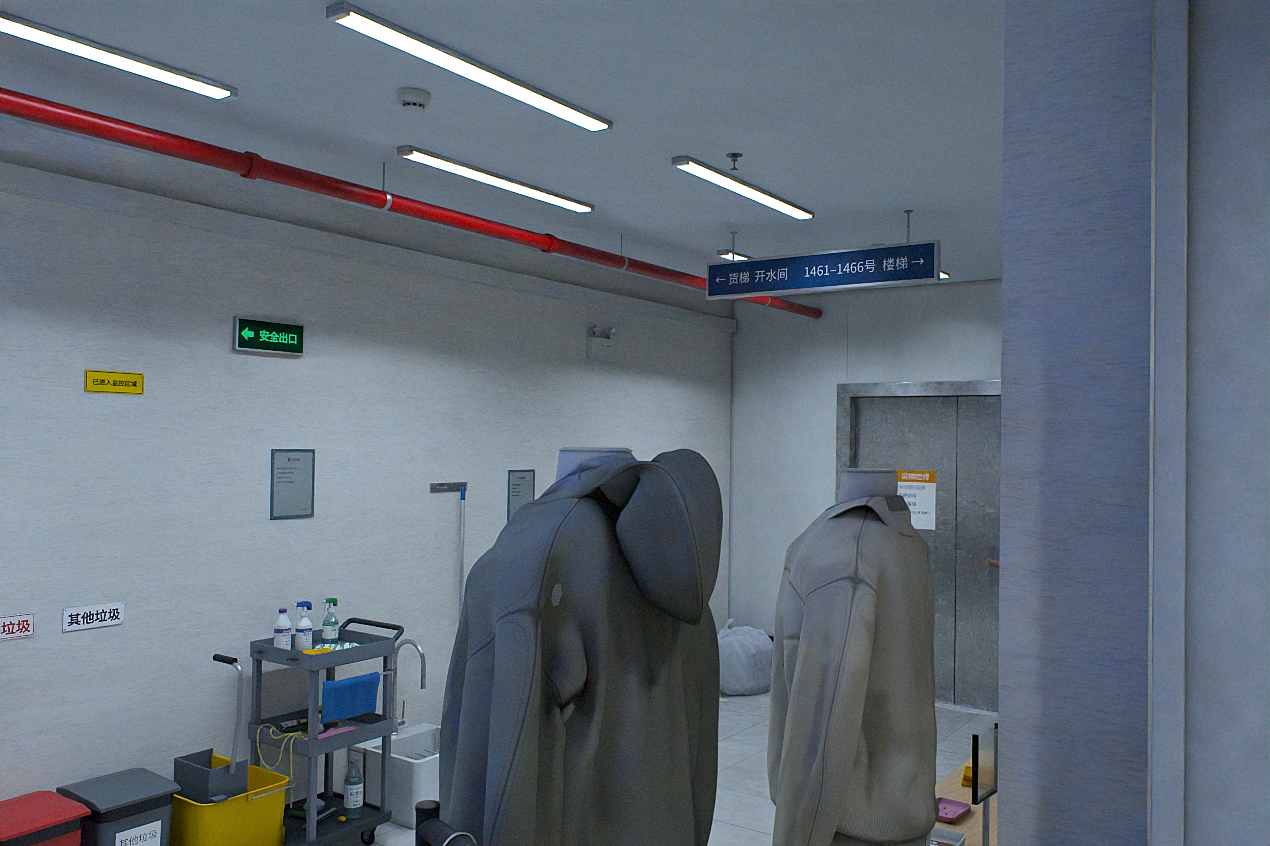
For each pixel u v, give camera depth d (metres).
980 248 5.891
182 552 4.303
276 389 4.679
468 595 1.247
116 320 4.069
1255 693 1.303
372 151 4.078
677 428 7.490
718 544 1.409
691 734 1.475
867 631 1.624
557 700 1.208
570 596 1.235
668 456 1.418
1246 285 1.319
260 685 4.480
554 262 6.320
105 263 4.032
